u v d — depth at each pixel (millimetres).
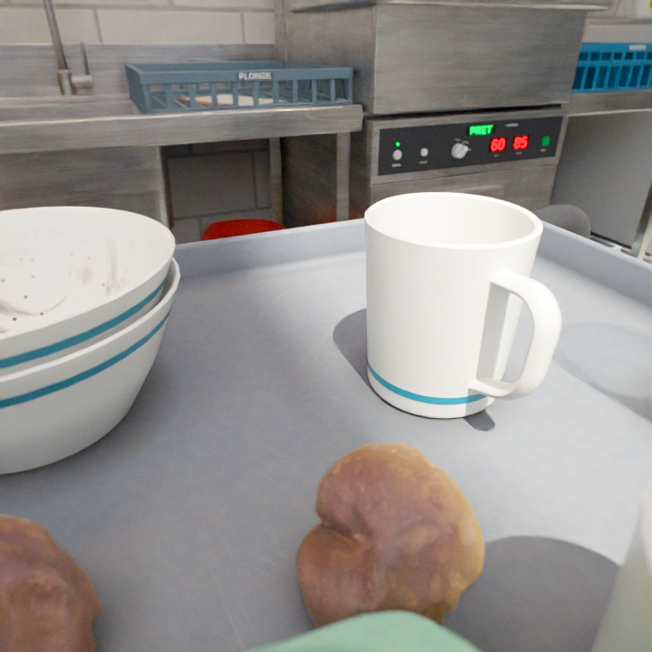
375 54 1150
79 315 159
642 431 221
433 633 66
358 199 1365
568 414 231
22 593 126
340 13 1262
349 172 1325
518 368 264
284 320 309
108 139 1042
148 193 1222
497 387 203
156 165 1202
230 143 1840
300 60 1559
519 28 1264
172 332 297
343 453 210
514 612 152
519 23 1258
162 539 174
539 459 207
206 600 155
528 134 1414
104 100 1495
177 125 1082
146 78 1069
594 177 2204
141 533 176
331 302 330
